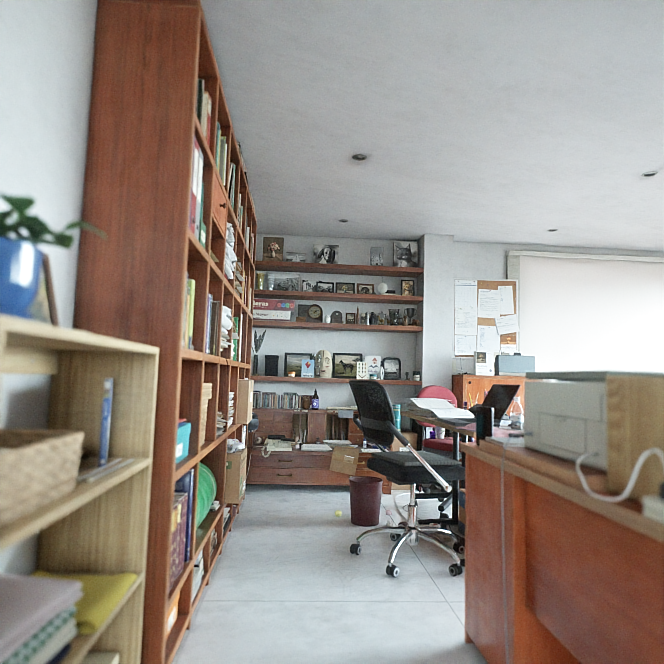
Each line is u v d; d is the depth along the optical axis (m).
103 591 1.236
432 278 4.693
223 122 2.449
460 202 3.872
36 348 1.323
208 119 2.011
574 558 1.223
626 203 3.782
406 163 3.205
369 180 3.498
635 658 0.997
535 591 1.410
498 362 4.463
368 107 2.557
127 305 1.585
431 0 1.824
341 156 3.133
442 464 2.623
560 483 1.204
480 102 2.479
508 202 3.839
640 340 4.949
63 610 0.969
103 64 1.645
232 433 3.148
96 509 1.418
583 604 1.179
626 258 4.970
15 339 0.959
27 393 1.324
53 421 1.431
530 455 1.435
